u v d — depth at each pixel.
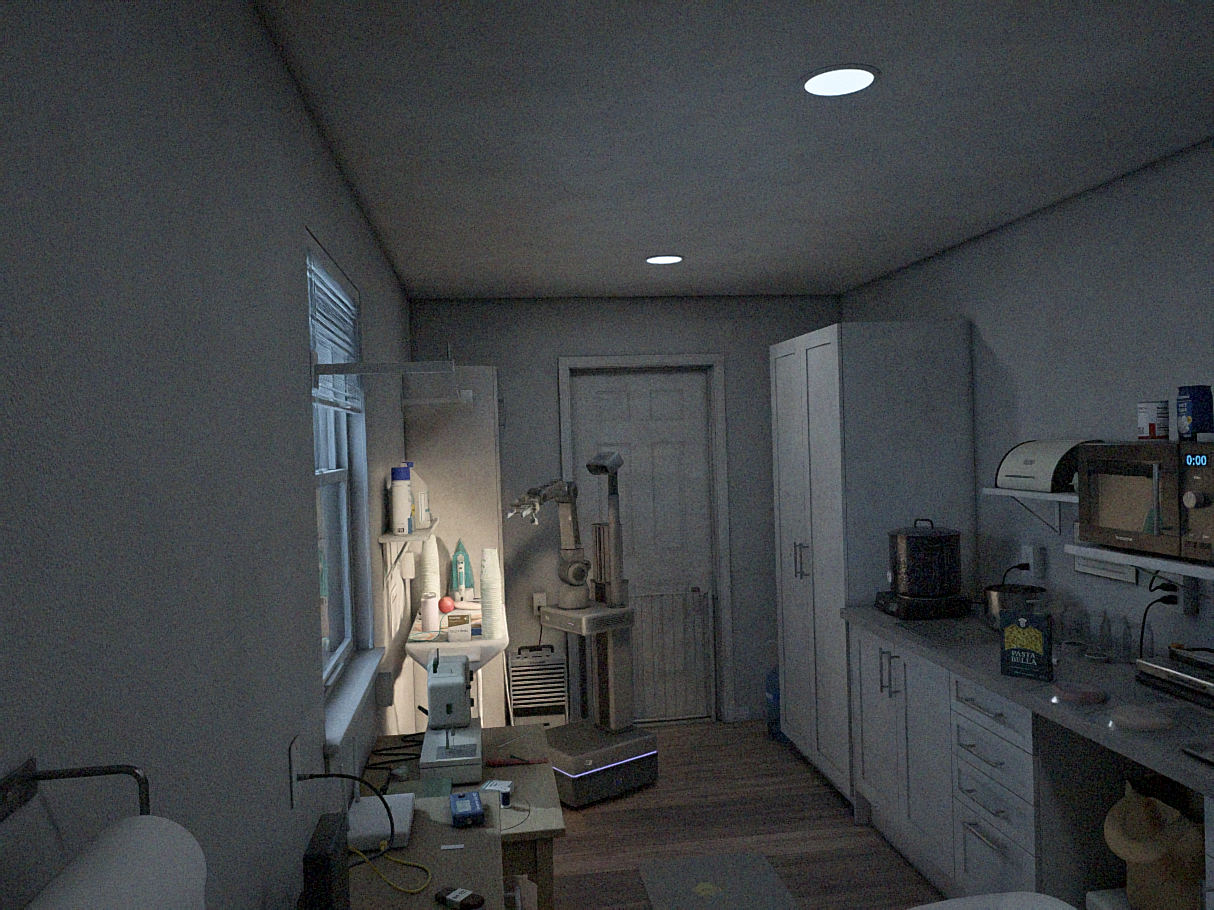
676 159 2.597
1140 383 2.881
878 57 1.933
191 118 1.216
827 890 3.249
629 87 2.053
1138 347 2.884
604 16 1.705
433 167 2.597
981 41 1.870
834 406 3.833
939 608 3.478
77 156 0.861
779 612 4.656
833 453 3.883
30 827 0.730
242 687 1.365
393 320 3.985
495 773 2.477
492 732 2.830
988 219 3.475
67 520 0.814
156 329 1.056
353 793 2.393
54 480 0.792
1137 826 2.364
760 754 4.653
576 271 4.265
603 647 4.325
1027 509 3.298
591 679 5.185
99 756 0.863
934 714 3.093
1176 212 2.708
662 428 5.220
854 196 3.070
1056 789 2.535
